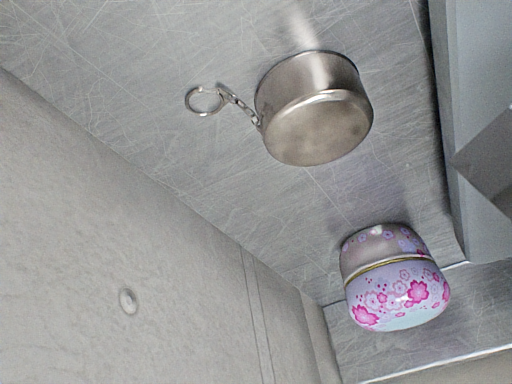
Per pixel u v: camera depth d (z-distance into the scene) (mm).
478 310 520
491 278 528
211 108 281
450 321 527
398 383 546
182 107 277
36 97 301
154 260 347
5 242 235
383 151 348
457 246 515
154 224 368
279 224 410
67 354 242
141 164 312
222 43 245
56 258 261
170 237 382
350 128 263
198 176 334
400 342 539
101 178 328
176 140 299
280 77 256
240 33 242
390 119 319
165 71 253
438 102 293
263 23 239
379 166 363
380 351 544
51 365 232
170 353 321
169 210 399
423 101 310
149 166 315
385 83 290
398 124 325
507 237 414
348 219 424
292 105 244
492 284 525
